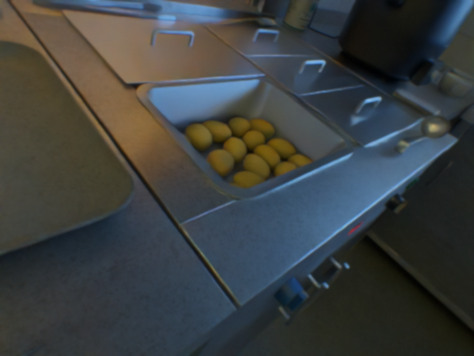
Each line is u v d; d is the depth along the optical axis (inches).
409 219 54.18
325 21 54.69
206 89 21.98
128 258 10.37
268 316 28.58
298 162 22.91
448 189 48.66
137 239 11.01
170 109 20.82
